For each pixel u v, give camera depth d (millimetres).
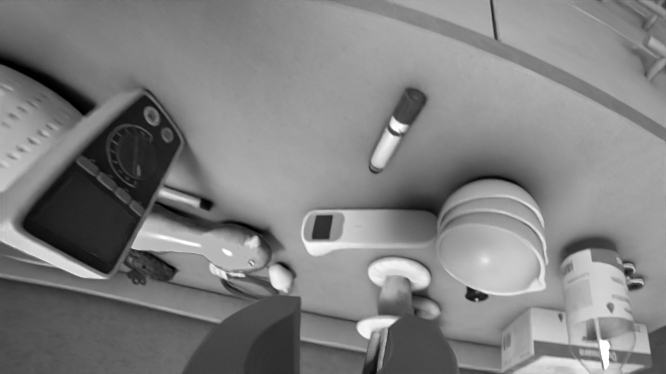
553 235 356
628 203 300
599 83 248
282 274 432
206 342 95
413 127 249
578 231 346
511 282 309
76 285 462
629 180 275
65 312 459
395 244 325
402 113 221
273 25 176
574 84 216
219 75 205
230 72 203
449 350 129
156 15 168
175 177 298
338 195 322
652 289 443
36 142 184
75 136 174
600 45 306
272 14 170
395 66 204
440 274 446
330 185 309
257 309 127
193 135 252
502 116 234
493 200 254
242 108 231
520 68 200
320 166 288
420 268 419
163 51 187
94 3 163
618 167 264
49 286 465
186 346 514
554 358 492
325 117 242
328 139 261
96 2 163
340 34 184
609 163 261
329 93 223
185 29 175
